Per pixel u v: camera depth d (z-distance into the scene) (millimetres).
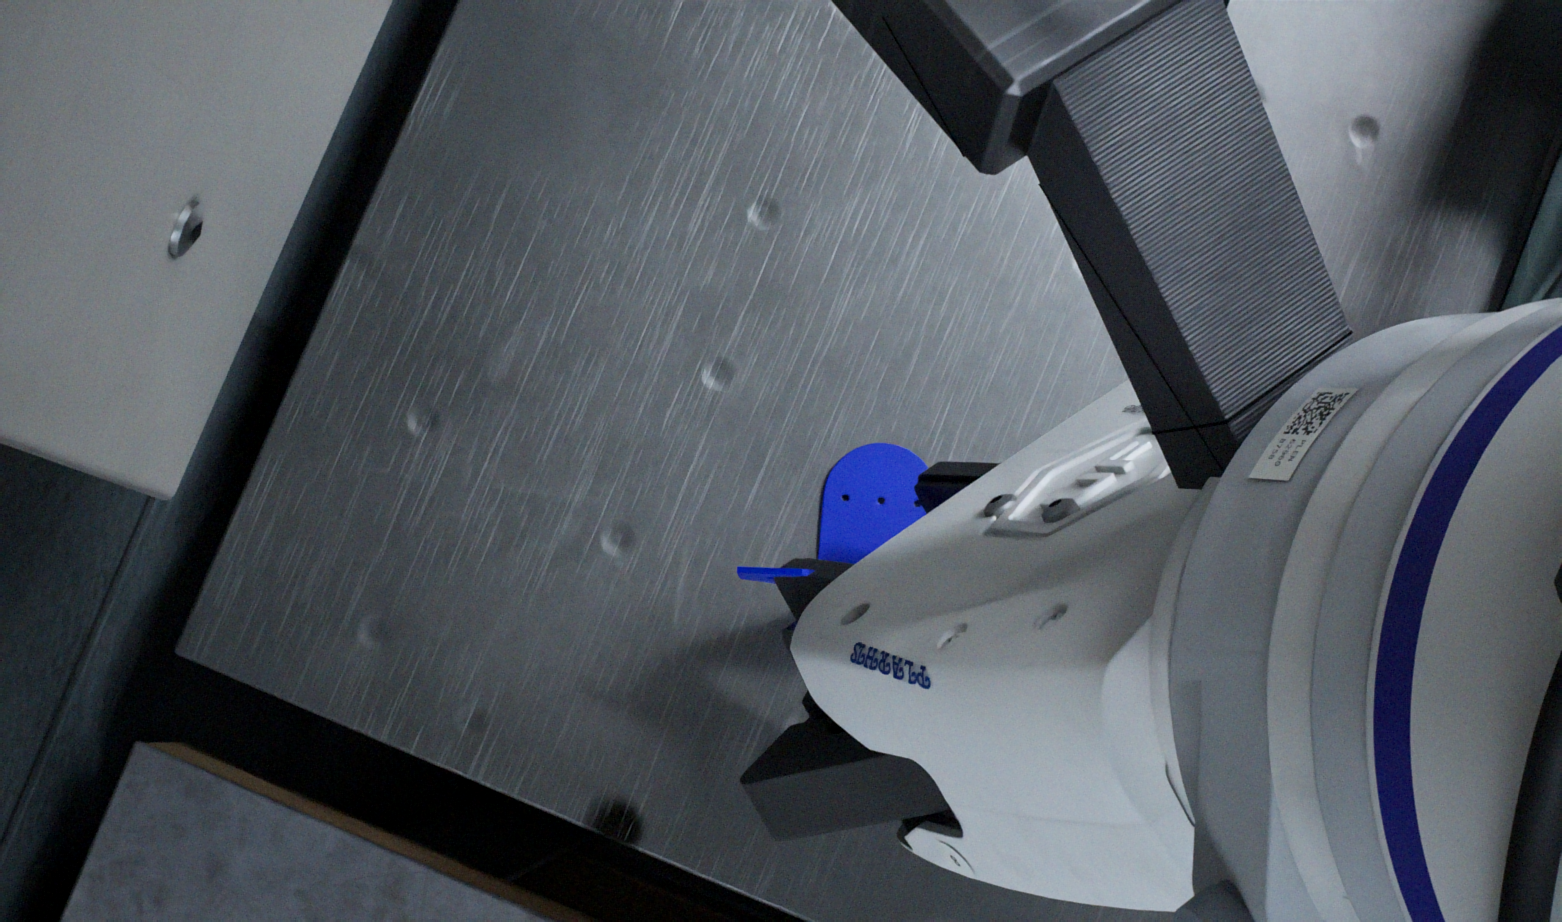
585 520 566
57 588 525
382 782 1060
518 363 570
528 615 564
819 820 439
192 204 388
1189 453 366
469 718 562
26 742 546
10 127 308
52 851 601
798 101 575
